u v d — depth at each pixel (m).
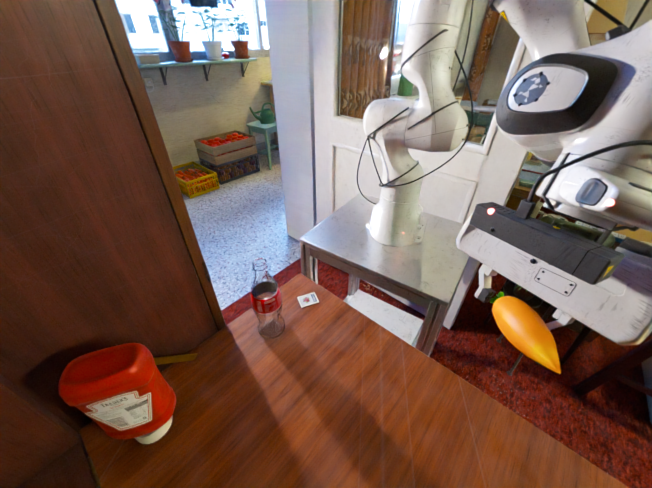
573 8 0.372
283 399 0.443
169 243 0.400
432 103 0.620
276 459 0.381
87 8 0.254
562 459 0.385
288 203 1.929
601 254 0.232
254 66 3.046
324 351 0.510
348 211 1.015
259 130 2.949
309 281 0.653
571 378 1.253
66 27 0.249
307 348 0.514
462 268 0.773
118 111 0.299
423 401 0.442
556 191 0.290
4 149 0.251
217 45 2.539
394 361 0.496
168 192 0.373
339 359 0.498
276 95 1.543
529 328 0.285
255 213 2.361
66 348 0.354
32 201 0.277
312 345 0.519
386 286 0.767
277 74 1.470
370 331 0.545
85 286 0.342
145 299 0.407
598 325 0.274
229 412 0.427
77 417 0.402
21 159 0.261
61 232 0.304
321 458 0.382
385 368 0.485
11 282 0.290
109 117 0.295
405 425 0.415
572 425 1.103
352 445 0.395
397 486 0.360
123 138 0.311
